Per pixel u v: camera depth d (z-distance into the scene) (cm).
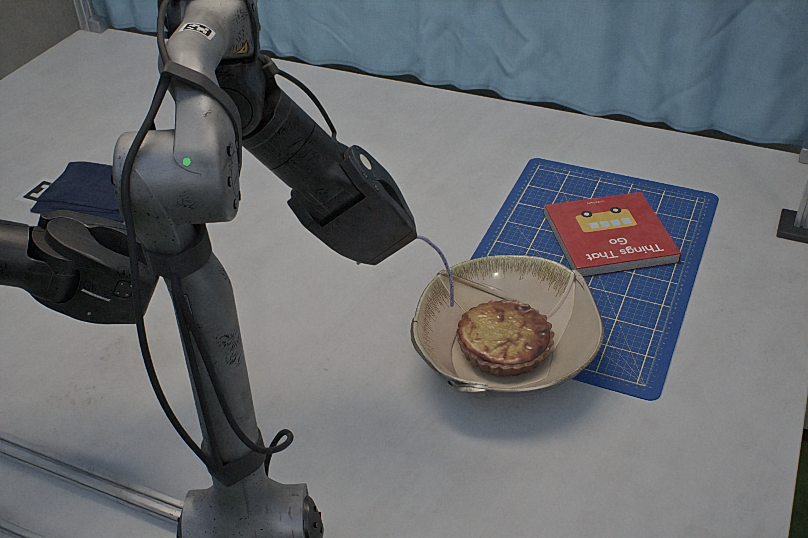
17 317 122.9
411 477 100.3
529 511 96.3
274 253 131.5
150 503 96.4
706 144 149.5
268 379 112.4
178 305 62.9
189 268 63.2
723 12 139.6
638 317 118.1
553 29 153.0
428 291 114.0
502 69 160.6
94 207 139.9
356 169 87.8
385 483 99.8
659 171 144.0
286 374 112.9
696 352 113.3
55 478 101.9
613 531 94.1
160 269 63.2
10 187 147.2
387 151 151.4
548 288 117.0
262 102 81.8
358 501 98.1
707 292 121.8
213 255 66.5
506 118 158.1
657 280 123.6
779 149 157.8
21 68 179.4
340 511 97.2
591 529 94.4
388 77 181.6
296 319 120.6
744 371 110.6
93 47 185.4
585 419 105.7
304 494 80.8
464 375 109.8
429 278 126.0
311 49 174.2
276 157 85.4
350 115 160.8
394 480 100.0
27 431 107.3
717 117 151.4
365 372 112.7
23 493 100.5
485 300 118.7
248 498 76.5
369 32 167.2
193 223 61.9
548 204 137.9
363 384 111.2
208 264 65.1
